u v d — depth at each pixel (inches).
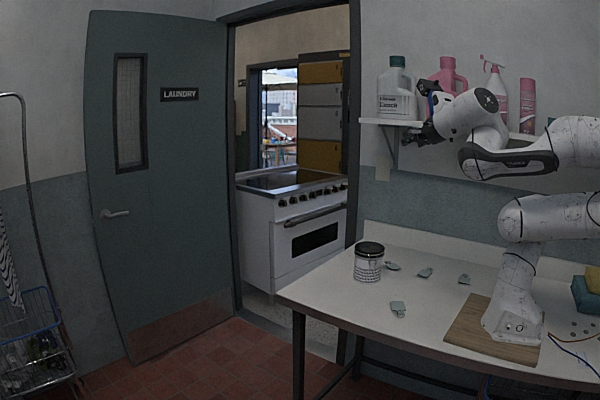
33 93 45.07
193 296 80.29
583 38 30.72
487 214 48.32
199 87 71.48
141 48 57.41
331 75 115.07
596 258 36.42
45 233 52.36
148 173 65.47
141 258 66.93
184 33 64.55
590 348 24.10
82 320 60.64
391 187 58.11
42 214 51.42
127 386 60.55
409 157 54.89
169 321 74.85
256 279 99.60
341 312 38.69
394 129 54.95
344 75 112.16
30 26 39.72
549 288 39.22
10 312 45.10
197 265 80.11
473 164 26.50
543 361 25.00
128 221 63.25
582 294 31.74
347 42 128.13
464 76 45.77
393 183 57.72
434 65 48.34
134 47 56.07
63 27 46.09
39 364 39.60
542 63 36.94
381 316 37.53
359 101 57.84
